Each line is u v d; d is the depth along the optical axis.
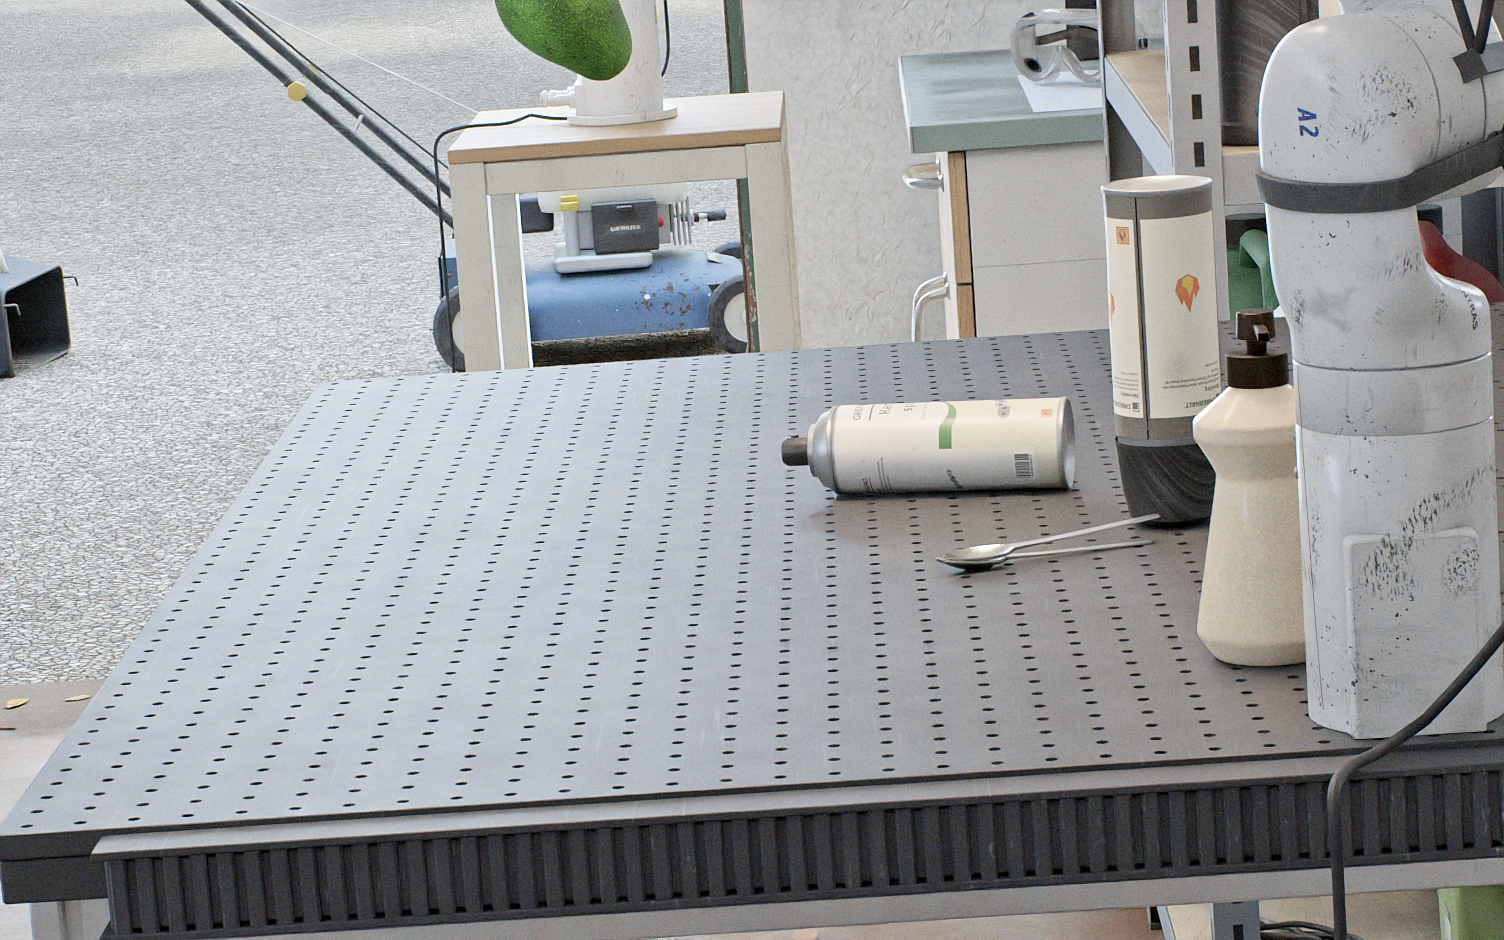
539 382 3.054
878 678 2.067
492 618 2.268
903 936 4.339
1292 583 2.022
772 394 2.928
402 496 2.646
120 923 1.867
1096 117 4.281
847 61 5.314
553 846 1.856
